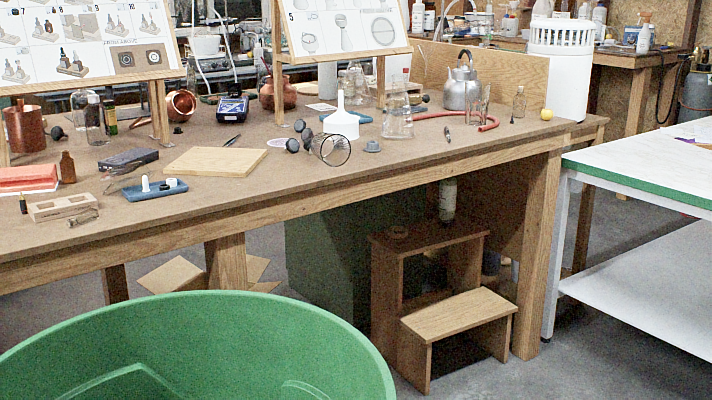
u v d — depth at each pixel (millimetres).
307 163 1591
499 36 4325
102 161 1520
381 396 941
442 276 2929
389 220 2436
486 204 2456
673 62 3735
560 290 2343
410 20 4572
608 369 2256
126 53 1533
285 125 1946
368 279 2455
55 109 3711
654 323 2113
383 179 1605
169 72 1575
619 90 4332
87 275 2929
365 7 1958
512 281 2605
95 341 1111
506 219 2390
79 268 1195
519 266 2406
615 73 4329
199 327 1188
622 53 3533
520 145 1905
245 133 1870
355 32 1927
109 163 1508
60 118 2050
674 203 1881
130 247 1245
